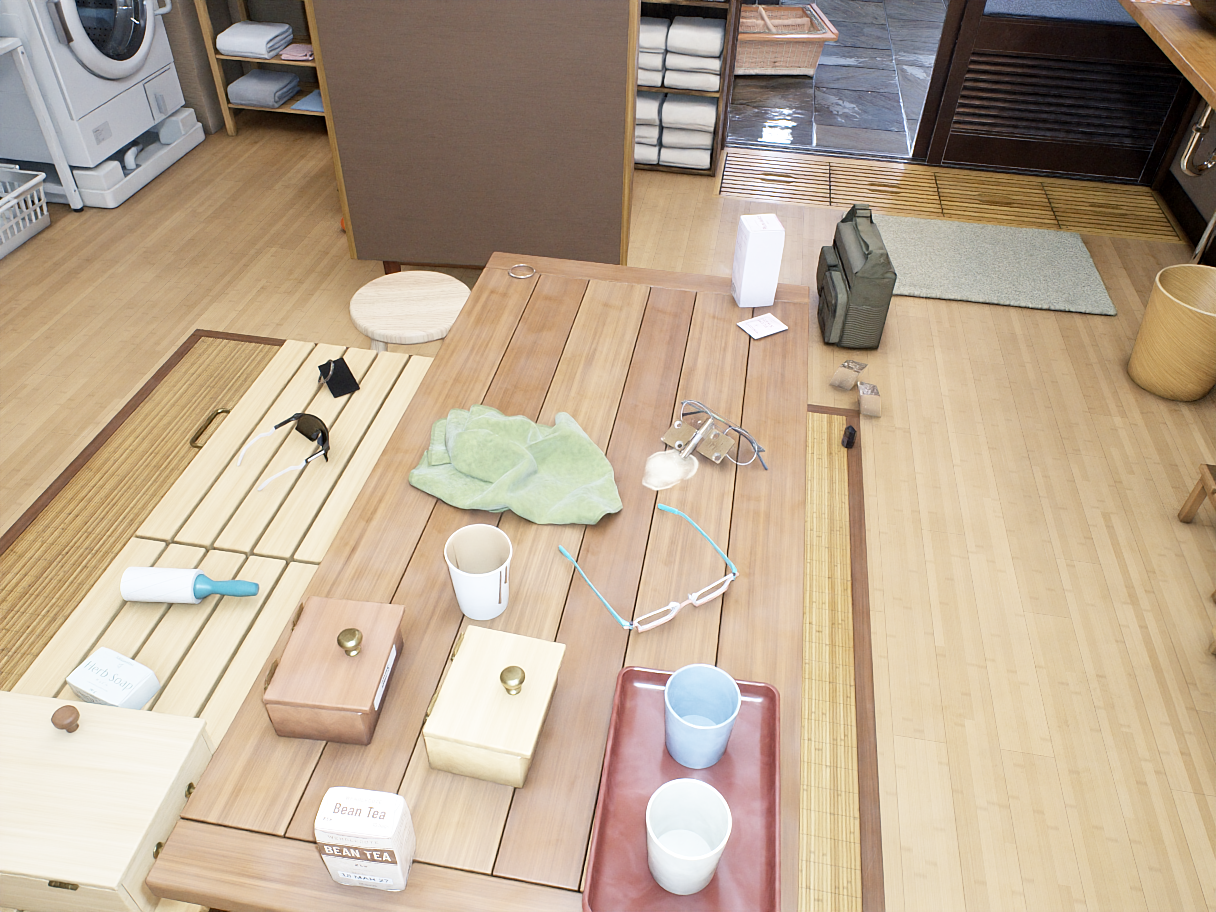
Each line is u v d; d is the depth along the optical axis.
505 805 0.773
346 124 2.271
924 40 4.785
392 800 0.683
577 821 0.764
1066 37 3.209
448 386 1.211
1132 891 1.466
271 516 1.446
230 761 0.797
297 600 1.316
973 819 1.550
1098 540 2.057
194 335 2.569
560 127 2.248
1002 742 1.663
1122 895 1.461
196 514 1.440
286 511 1.451
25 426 2.254
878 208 3.287
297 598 1.319
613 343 1.297
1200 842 1.530
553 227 2.425
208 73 3.540
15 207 2.861
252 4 3.591
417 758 0.804
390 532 1.008
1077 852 1.512
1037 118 3.400
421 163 2.328
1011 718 1.702
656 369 1.253
